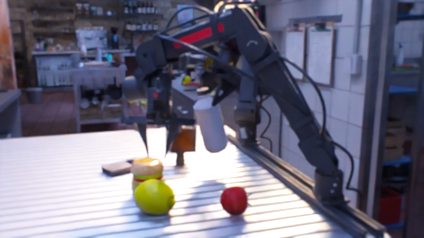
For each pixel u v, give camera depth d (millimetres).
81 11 9368
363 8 1796
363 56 1819
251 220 833
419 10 4734
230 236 778
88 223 827
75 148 1371
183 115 2779
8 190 1008
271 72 844
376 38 1740
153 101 906
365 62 1809
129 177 1089
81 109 5206
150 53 918
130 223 825
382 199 2325
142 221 842
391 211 2363
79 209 893
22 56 9034
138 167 919
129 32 9959
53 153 1316
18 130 3016
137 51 936
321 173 838
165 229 798
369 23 1765
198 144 1406
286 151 2628
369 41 1769
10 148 1379
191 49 819
